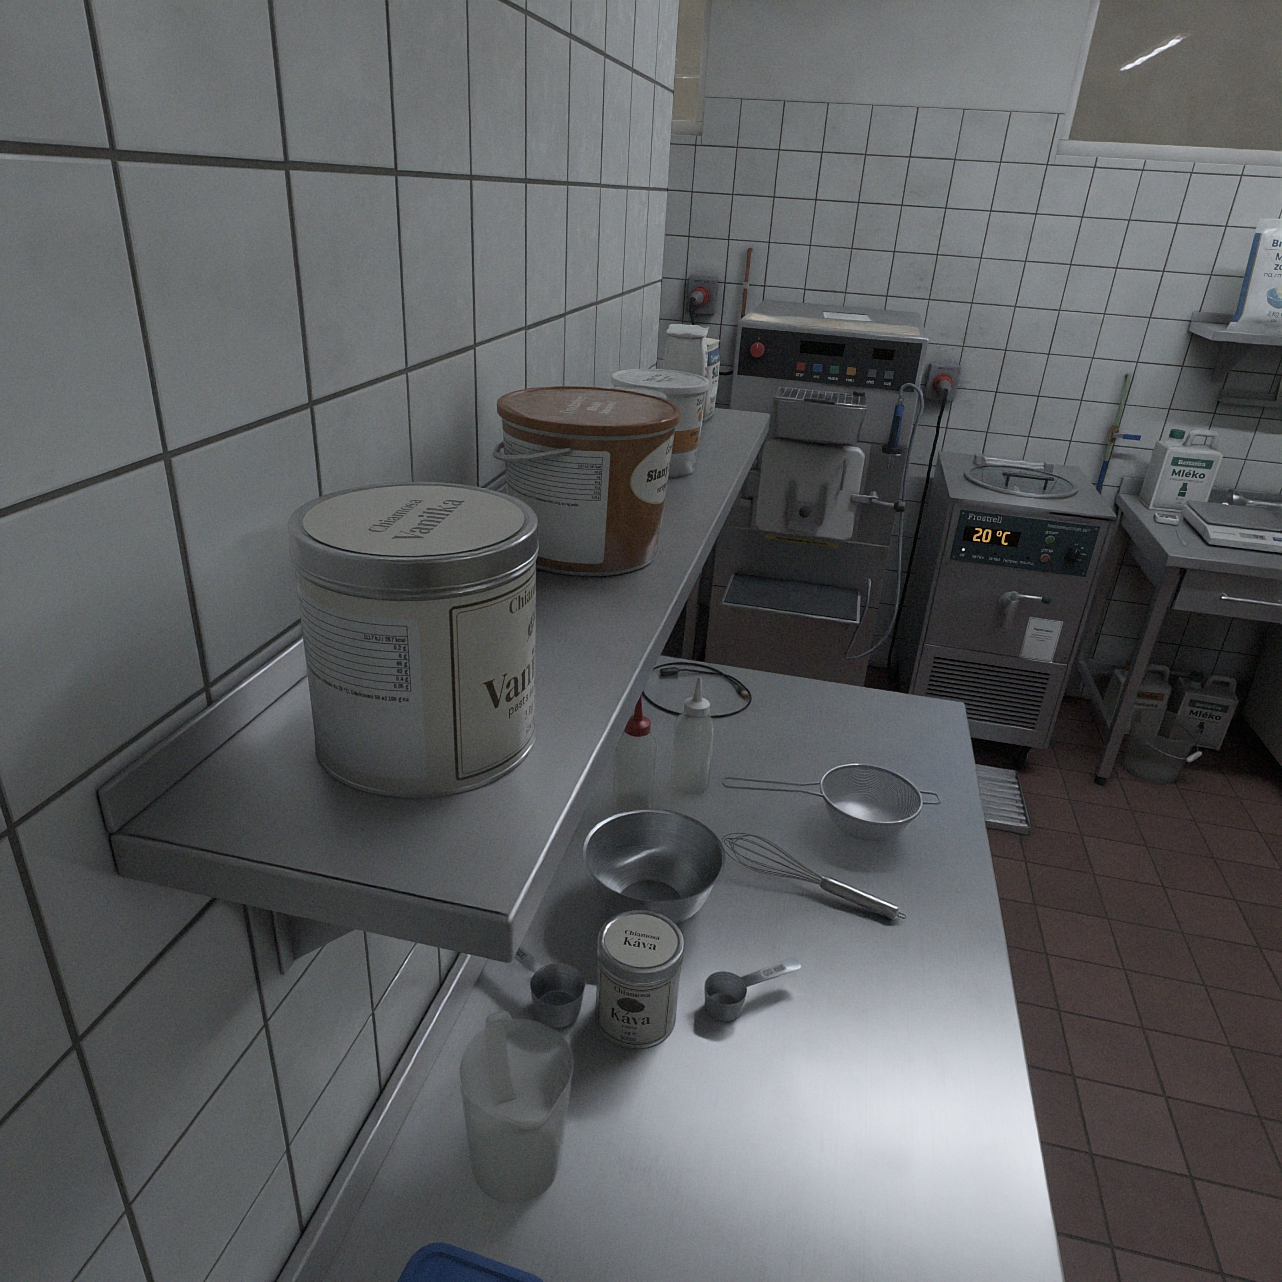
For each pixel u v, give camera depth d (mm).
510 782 580
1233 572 2833
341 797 556
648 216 1528
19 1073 480
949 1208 946
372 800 555
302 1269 805
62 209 427
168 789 555
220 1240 699
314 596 519
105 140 444
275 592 641
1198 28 5082
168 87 478
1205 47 5110
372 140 675
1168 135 5314
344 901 494
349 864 503
